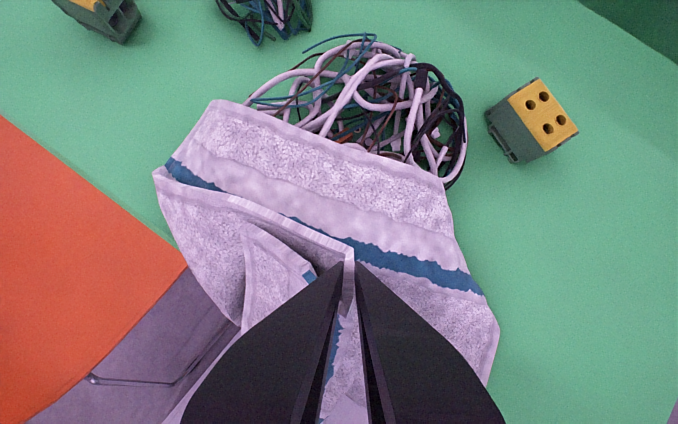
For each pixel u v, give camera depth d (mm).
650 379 241
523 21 294
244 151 201
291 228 143
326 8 284
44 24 264
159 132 253
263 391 63
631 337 246
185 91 261
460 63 282
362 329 108
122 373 877
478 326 233
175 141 253
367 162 203
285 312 90
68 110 252
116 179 244
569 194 265
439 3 292
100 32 259
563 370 238
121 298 490
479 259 250
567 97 282
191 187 175
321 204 197
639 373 241
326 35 279
